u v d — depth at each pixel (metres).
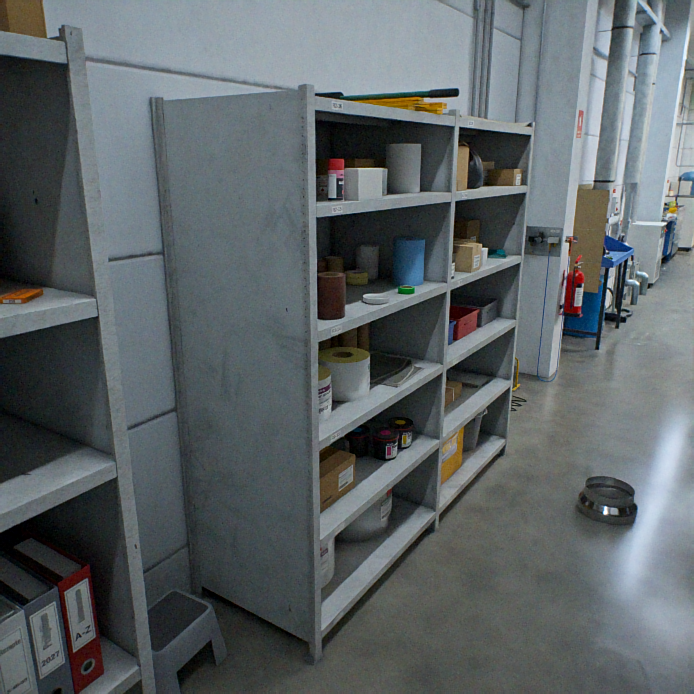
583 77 4.763
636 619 2.537
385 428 2.834
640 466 3.812
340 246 3.057
